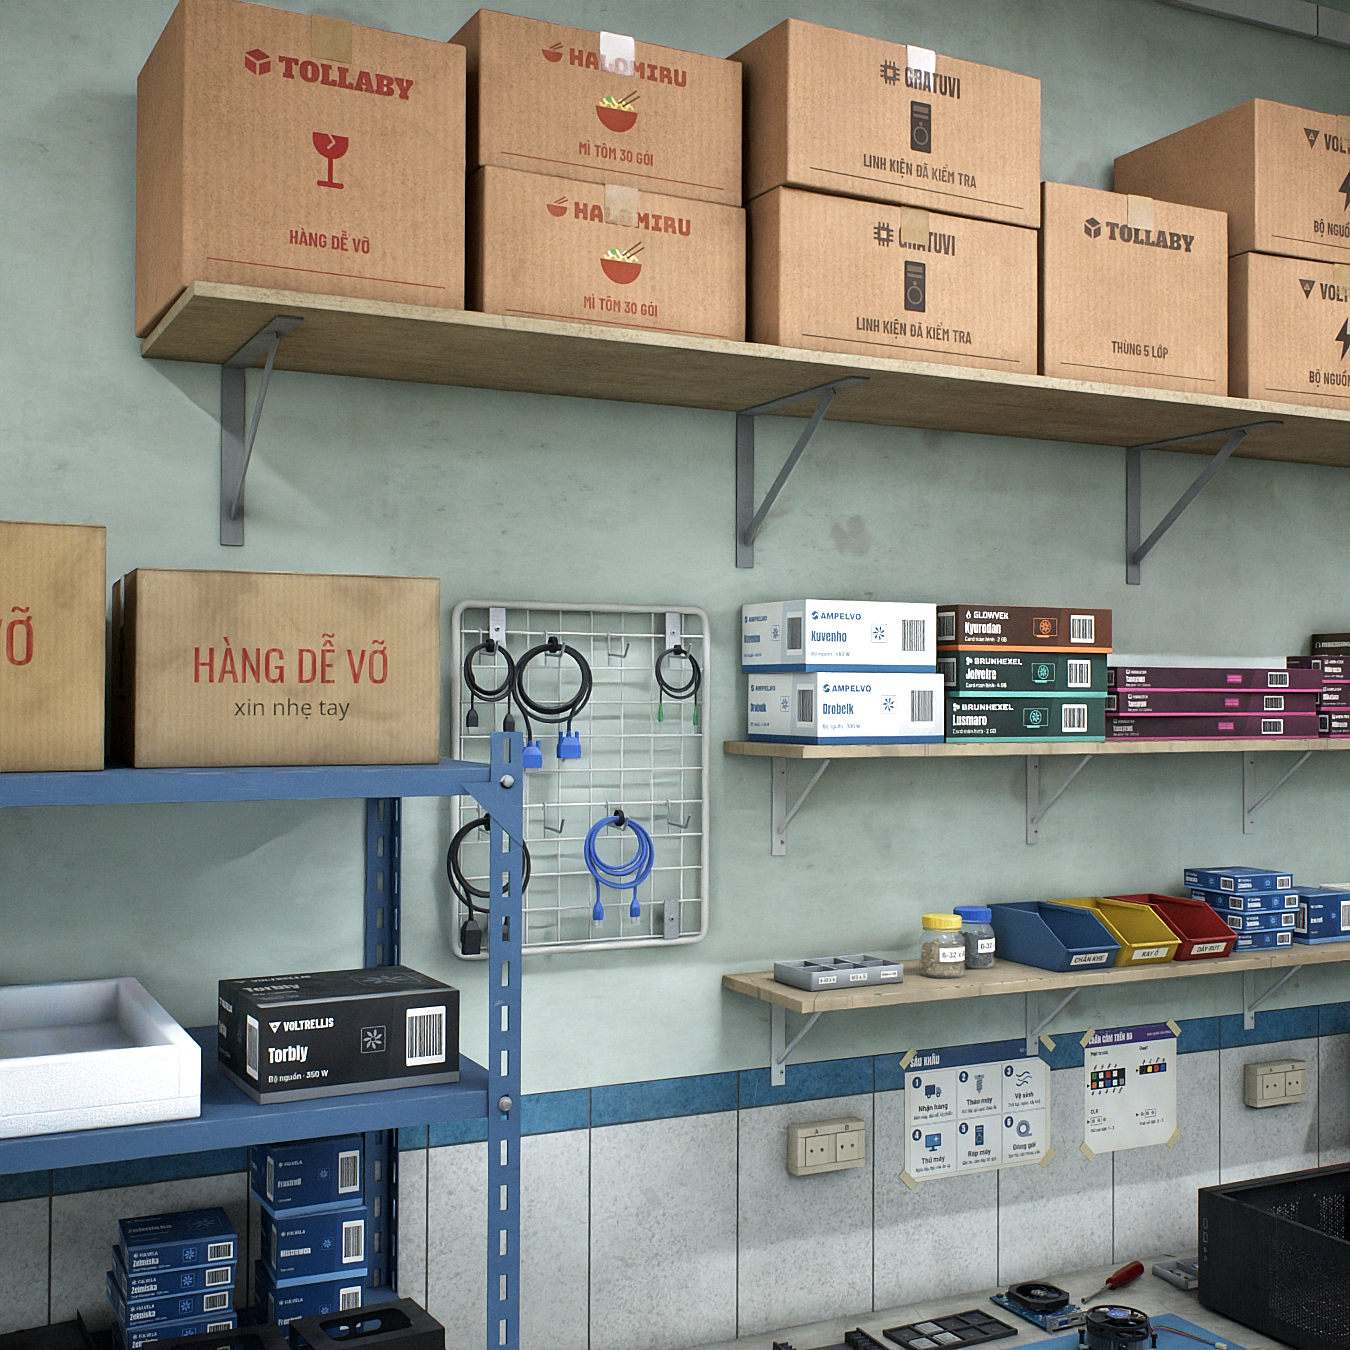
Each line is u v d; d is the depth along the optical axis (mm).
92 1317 2106
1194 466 2966
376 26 2294
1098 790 2857
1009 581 2776
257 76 1889
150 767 1777
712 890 2515
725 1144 2520
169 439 2162
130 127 2145
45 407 2094
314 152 1920
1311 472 3097
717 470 2528
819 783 2603
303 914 2234
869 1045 2640
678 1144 2484
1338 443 2837
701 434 2516
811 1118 2590
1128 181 2818
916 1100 2678
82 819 2108
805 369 2206
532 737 2361
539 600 2394
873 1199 2641
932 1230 2690
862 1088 2633
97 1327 2109
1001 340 2341
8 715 1672
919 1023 2683
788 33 2164
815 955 2596
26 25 2089
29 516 2084
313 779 1742
